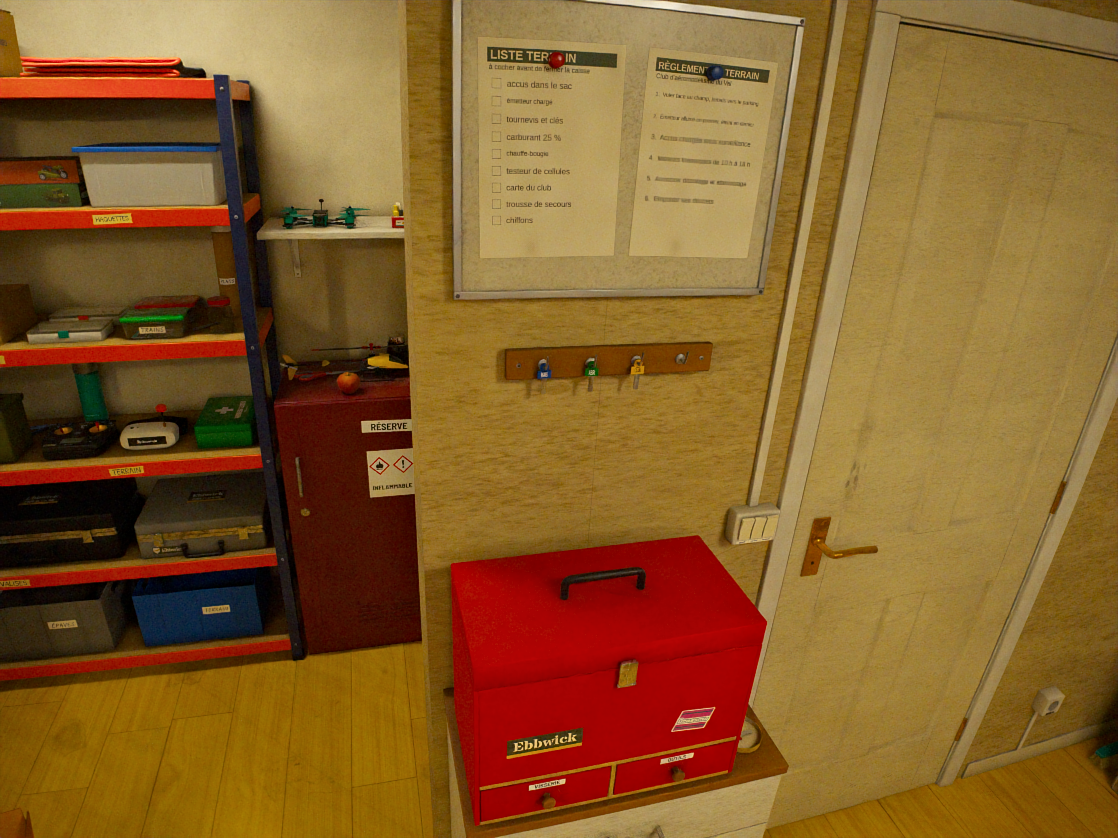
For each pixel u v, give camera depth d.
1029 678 1.943
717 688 1.082
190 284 2.215
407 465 2.232
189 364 2.318
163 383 2.320
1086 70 1.163
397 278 2.382
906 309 1.282
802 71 1.036
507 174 0.971
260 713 2.206
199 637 2.348
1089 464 1.586
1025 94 1.152
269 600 2.578
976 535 1.602
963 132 1.161
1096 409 1.521
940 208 1.207
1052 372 1.452
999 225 1.259
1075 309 1.396
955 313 1.314
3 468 1.925
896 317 1.288
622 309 1.125
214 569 2.209
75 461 1.988
